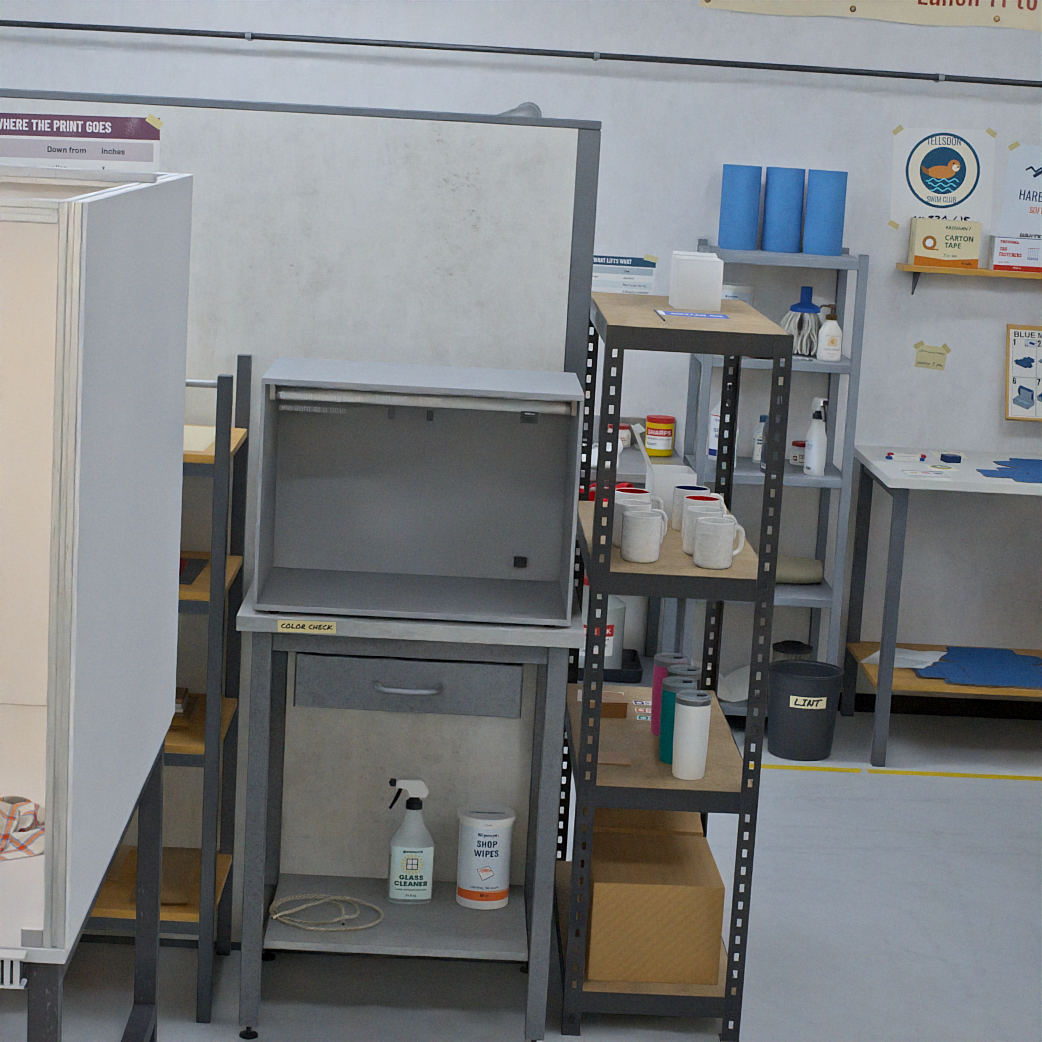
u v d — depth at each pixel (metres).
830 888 6.101
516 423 5.074
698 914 5.055
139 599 3.779
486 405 4.779
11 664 4.398
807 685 7.266
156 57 7.570
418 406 4.786
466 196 5.132
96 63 7.568
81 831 3.233
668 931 5.058
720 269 5.268
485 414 5.069
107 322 3.244
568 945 4.986
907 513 7.881
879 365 7.796
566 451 5.087
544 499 5.103
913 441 7.841
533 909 4.859
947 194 7.706
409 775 5.347
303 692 4.775
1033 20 7.612
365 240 5.142
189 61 7.574
